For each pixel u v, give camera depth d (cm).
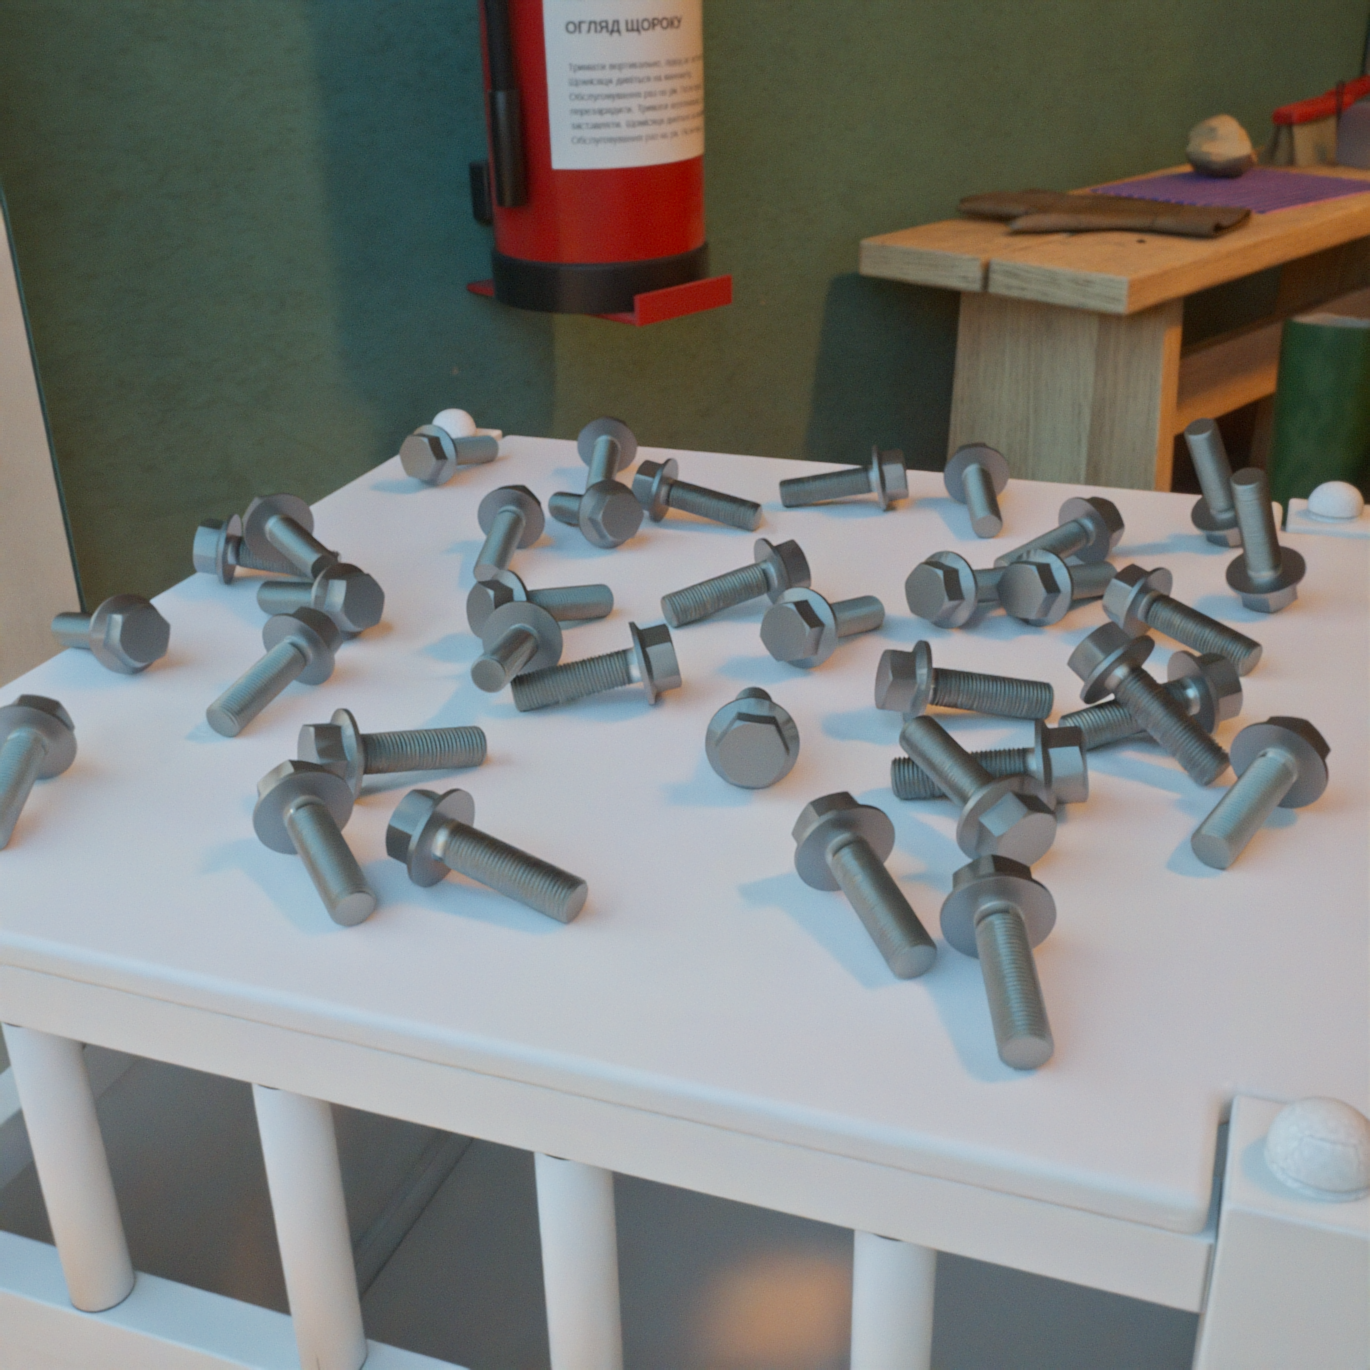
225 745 48.9
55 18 91.6
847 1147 33.2
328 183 107.1
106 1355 46.2
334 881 39.6
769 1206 34.8
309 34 103.0
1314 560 60.5
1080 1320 76.3
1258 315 210.0
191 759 48.2
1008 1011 34.3
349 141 107.3
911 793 44.4
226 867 42.6
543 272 106.6
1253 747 43.6
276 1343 44.6
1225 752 44.8
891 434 160.0
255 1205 69.7
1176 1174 31.5
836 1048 35.2
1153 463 143.5
